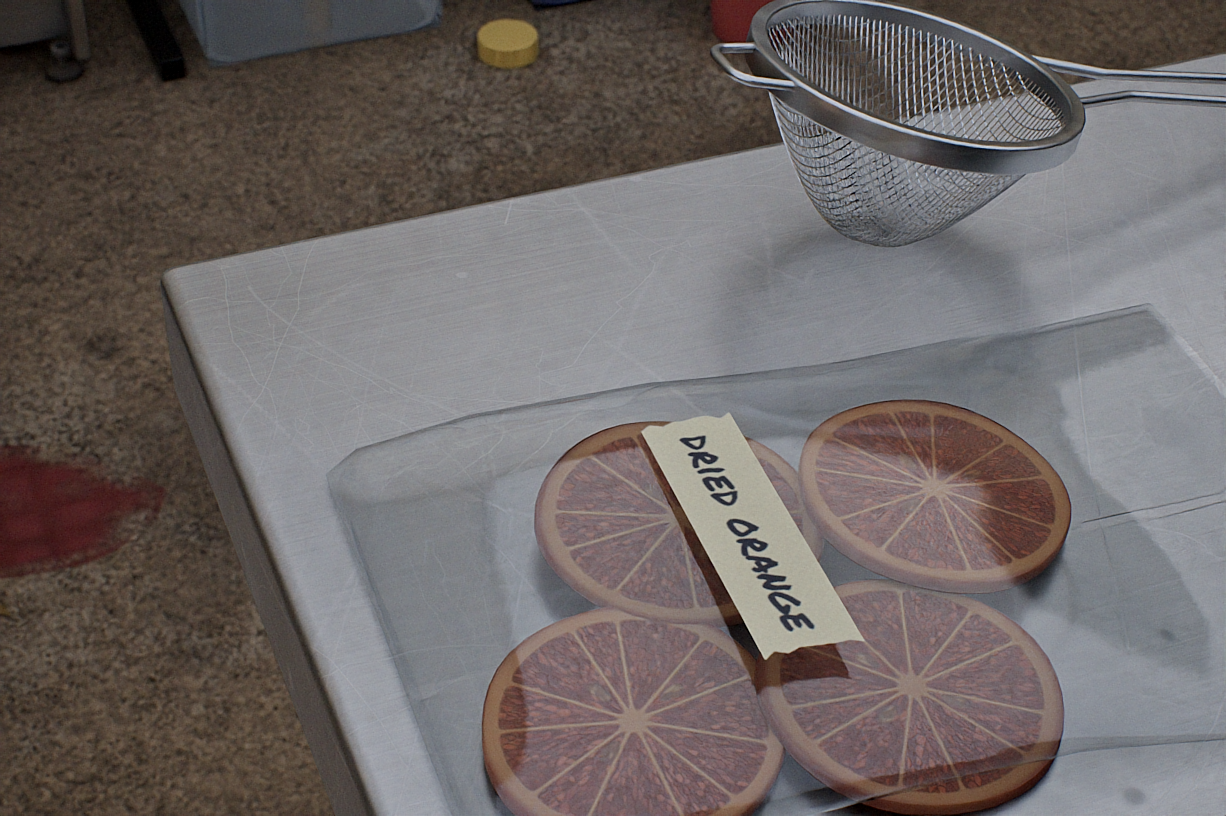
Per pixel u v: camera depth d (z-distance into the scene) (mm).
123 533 1785
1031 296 548
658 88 2294
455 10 2401
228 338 529
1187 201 580
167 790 1589
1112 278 554
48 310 1998
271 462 497
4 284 2024
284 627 477
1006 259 559
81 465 1844
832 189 568
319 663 453
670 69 2322
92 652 1687
